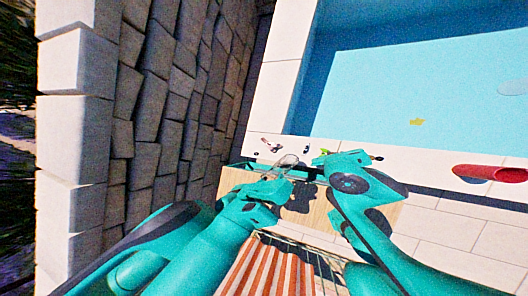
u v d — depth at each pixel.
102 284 0.173
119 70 0.440
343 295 1.036
